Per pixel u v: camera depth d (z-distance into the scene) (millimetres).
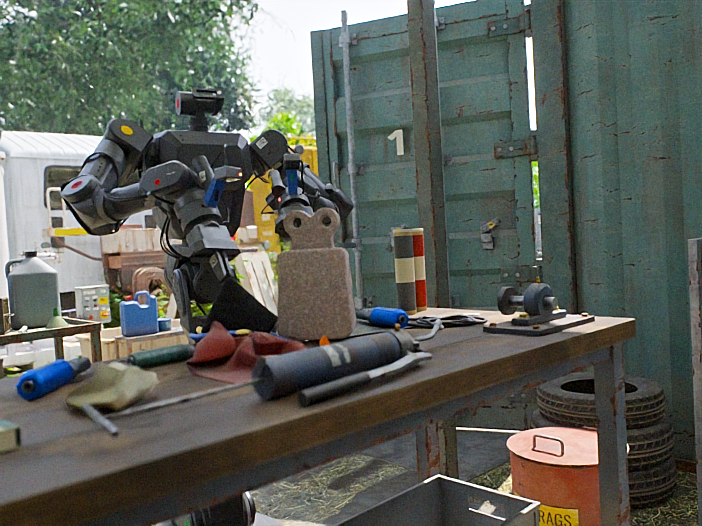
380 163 3648
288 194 1704
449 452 2648
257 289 7033
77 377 1174
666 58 2761
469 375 1068
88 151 8495
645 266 2884
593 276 3052
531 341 1274
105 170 1604
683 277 2785
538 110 3195
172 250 1822
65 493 630
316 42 3701
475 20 3371
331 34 3674
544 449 1855
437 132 2622
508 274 3362
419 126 2615
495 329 1403
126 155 1729
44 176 8075
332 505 2635
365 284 3724
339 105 3685
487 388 1147
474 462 3032
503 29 3302
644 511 2428
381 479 2901
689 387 2800
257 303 1357
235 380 1060
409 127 3558
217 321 1325
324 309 1413
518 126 3314
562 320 1448
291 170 1689
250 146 1896
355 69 3673
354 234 3624
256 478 813
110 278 8179
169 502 733
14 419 895
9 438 759
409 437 3463
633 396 2464
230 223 1839
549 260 3207
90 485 646
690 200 2747
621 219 2970
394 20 3530
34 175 7995
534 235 3316
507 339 1313
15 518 599
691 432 2807
